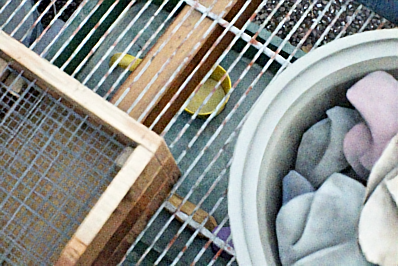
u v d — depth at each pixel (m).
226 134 1.045
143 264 0.918
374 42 0.482
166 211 1.017
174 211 0.567
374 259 0.408
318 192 0.450
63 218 0.561
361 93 0.465
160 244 1.004
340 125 0.484
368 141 0.474
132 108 0.591
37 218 0.561
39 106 0.542
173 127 1.050
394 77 0.503
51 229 0.558
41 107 0.586
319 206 0.447
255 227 0.452
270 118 0.470
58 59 1.007
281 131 0.479
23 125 0.582
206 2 0.625
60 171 0.530
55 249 0.513
